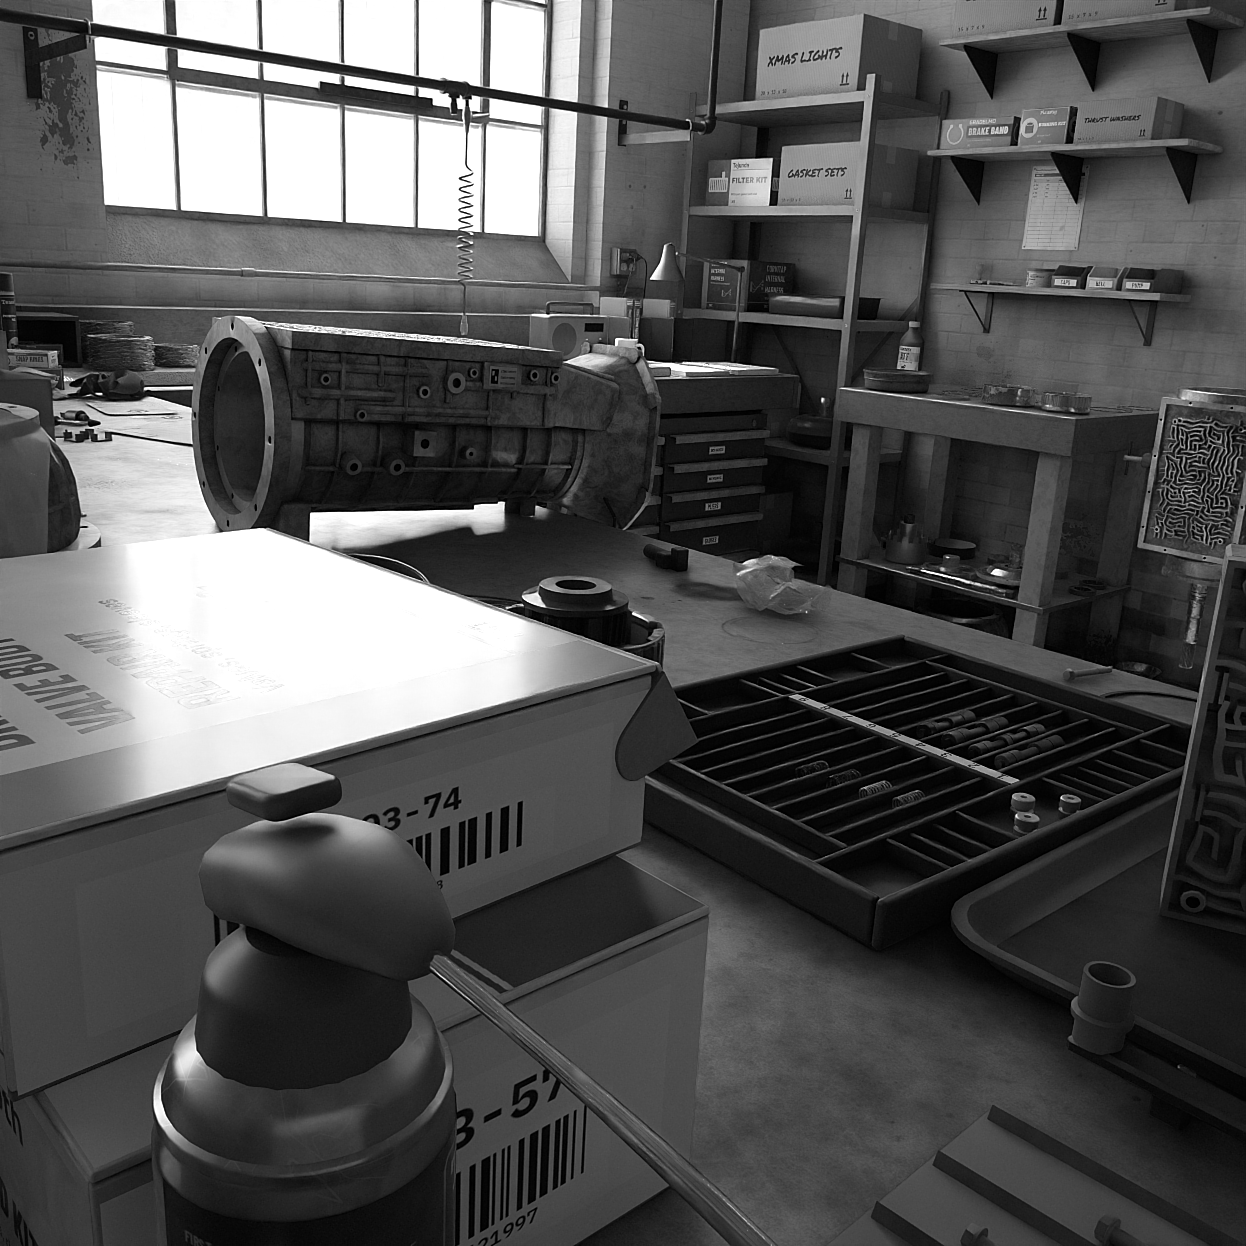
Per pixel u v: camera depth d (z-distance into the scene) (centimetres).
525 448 158.2
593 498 169.6
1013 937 63.4
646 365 166.4
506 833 42.0
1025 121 405.9
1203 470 327.8
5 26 341.8
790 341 521.9
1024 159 426.9
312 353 133.9
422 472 149.8
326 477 142.3
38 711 37.8
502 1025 21.1
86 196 366.3
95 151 364.9
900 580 496.8
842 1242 42.9
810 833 69.6
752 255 528.6
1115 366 415.8
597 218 484.6
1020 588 386.7
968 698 95.8
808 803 75.0
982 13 410.2
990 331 449.6
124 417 245.7
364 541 148.2
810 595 133.6
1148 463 349.6
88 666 42.1
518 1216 40.1
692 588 133.7
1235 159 377.2
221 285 399.6
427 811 39.2
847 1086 52.0
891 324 458.2
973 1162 47.2
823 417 482.3
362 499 148.1
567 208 486.8
